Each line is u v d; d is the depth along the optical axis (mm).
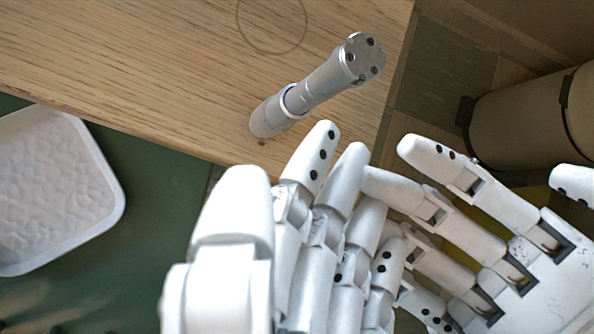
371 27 384
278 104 256
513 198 181
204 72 336
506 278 189
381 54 175
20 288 535
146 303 580
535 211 181
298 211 139
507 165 1229
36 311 539
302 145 151
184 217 600
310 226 142
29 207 537
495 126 1179
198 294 58
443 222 186
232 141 340
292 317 130
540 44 1289
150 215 587
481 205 183
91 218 559
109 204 566
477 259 191
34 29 301
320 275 139
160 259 588
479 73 1336
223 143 338
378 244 185
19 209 534
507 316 185
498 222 1064
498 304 187
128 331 571
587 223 868
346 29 377
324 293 138
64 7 307
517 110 1109
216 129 337
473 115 1270
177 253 595
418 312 202
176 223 597
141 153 587
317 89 207
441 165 170
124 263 573
